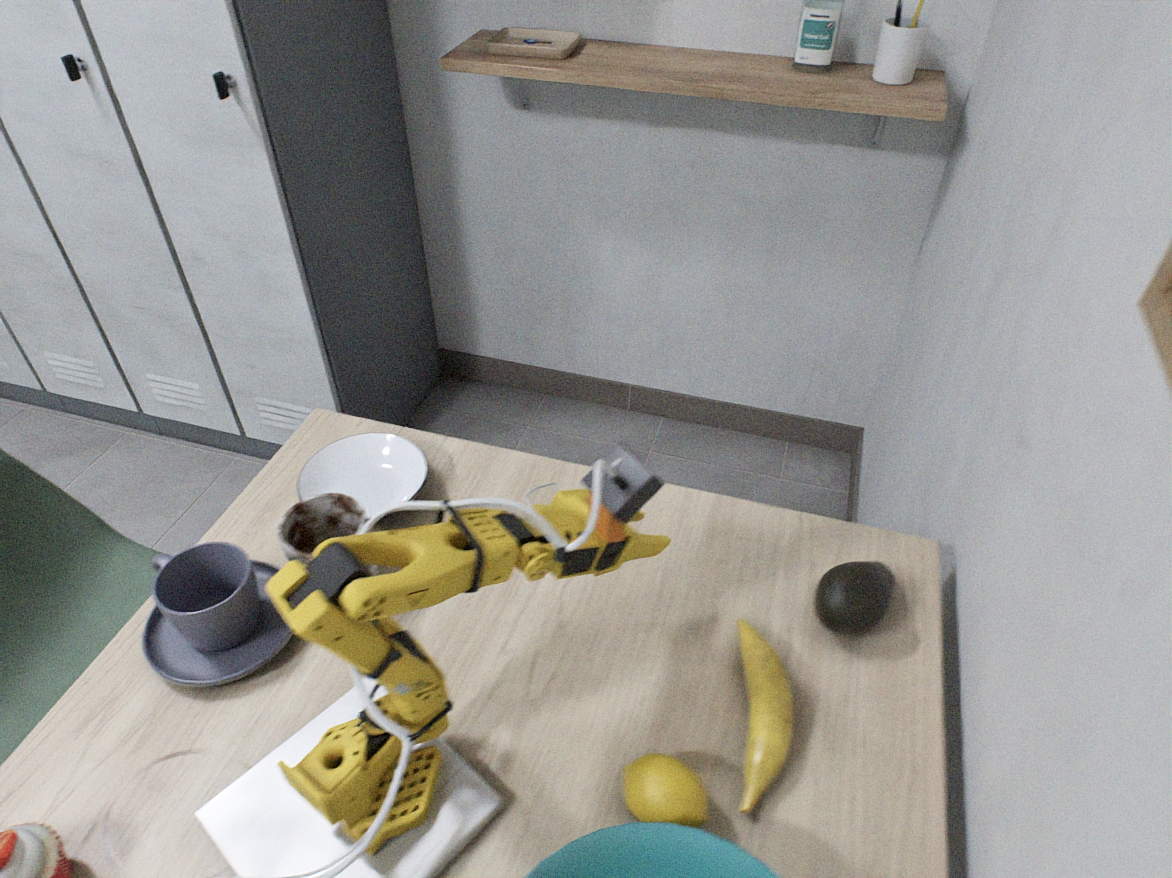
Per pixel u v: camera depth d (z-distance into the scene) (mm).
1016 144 991
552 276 1978
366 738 600
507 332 2136
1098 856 441
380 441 924
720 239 1781
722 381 2030
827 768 663
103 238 1658
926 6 1387
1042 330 733
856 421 1987
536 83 1678
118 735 685
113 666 735
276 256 1548
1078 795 479
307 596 485
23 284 1832
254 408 1875
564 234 1891
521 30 1571
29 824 591
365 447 923
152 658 724
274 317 1658
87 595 1117
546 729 689
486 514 582
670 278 1883
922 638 757
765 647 714
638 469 577
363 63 1611
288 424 1875
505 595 794
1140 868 399
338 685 720
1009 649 646
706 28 1513
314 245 1575
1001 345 863
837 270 1747
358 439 922
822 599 724
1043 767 536
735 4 1472
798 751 674
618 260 1893
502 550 552
